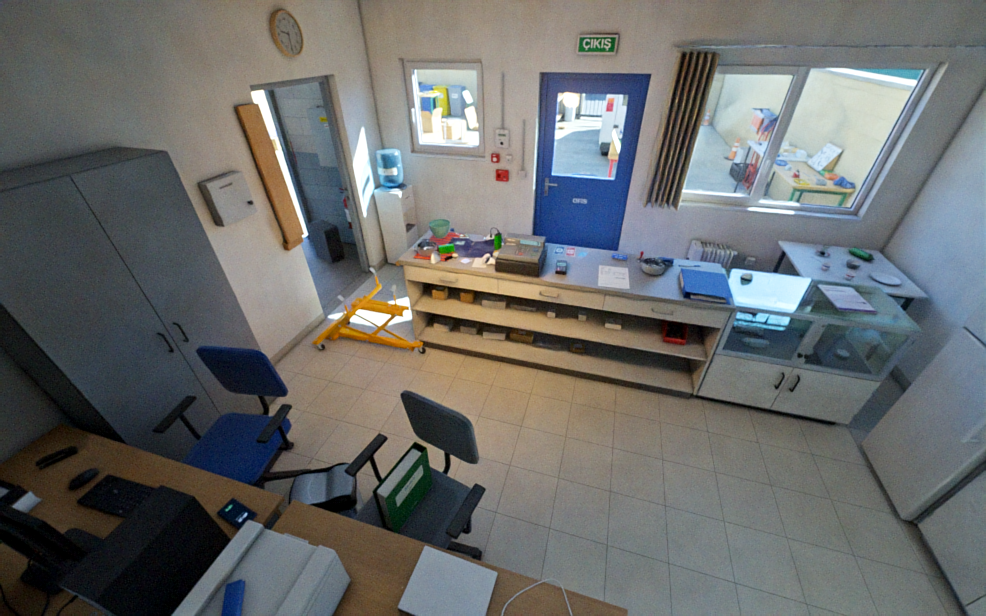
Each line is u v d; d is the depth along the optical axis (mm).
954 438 2037
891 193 3376
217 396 2542
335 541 1541
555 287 2789
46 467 1814
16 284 1579
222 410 2595
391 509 1684
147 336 2081
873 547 2189
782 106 3344
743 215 3806
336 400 3096
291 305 3514
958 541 1952
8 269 1551
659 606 1970
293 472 2481
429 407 1799
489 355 3440
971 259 2755
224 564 1257
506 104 3858
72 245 1727
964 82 2883
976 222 2763
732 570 2100
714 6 3038
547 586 1411
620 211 4256
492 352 3376
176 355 2245
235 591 1196
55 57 1829
